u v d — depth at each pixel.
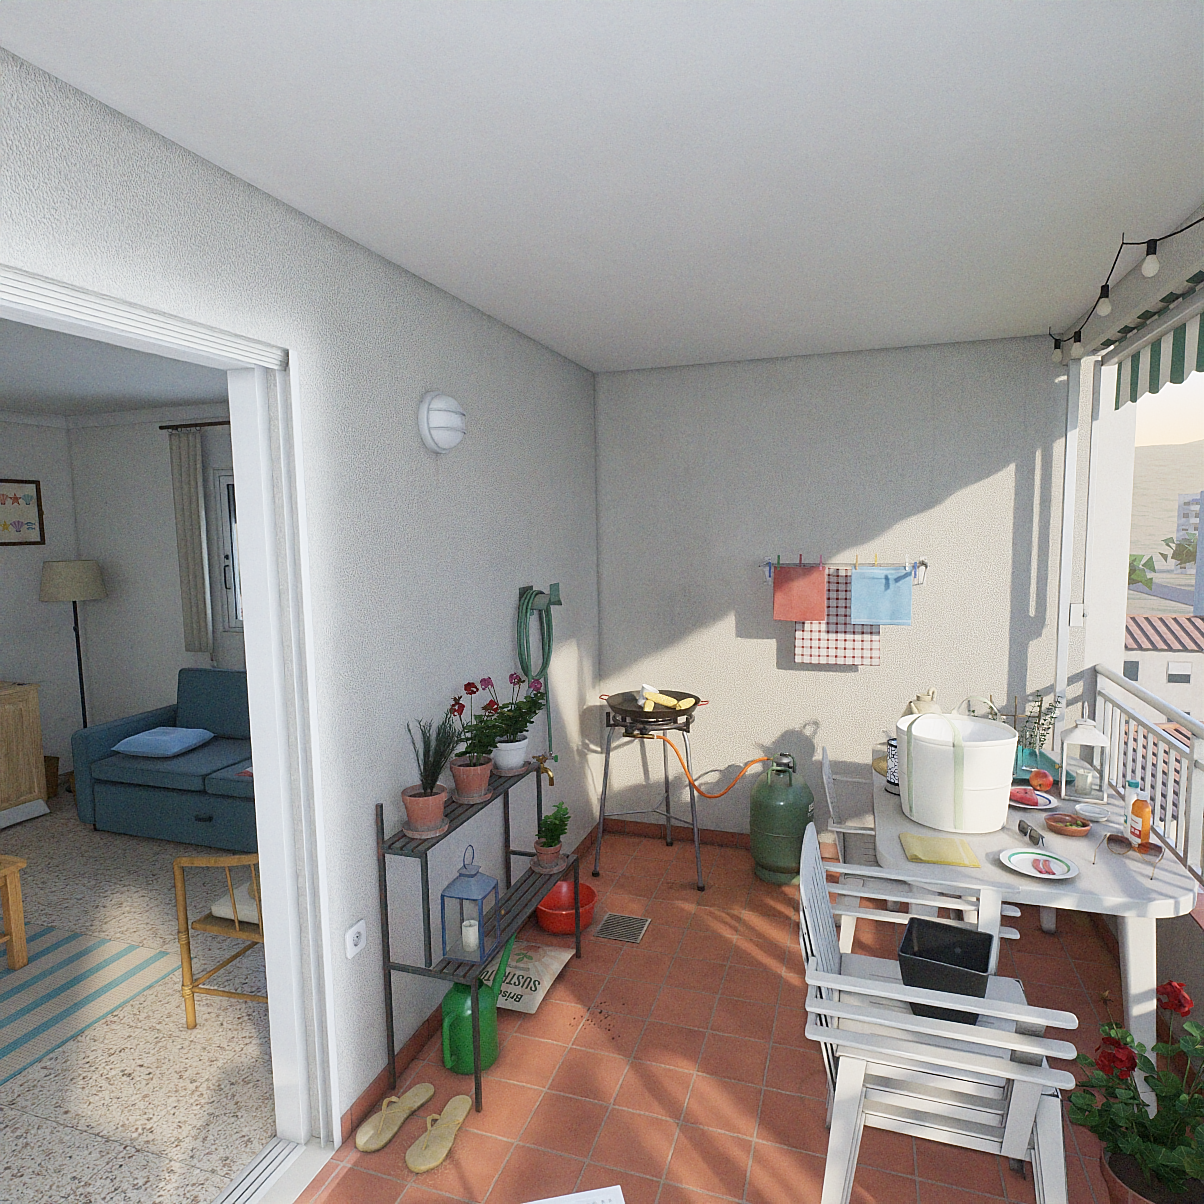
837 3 1.193
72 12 1.182
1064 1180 1.541
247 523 1.988
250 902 2.678
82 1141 2.179
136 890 3.703
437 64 1.332
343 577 2.119
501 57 1.315
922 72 1.382
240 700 4.687
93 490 5.287
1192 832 2.448
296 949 2.108
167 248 1.568
